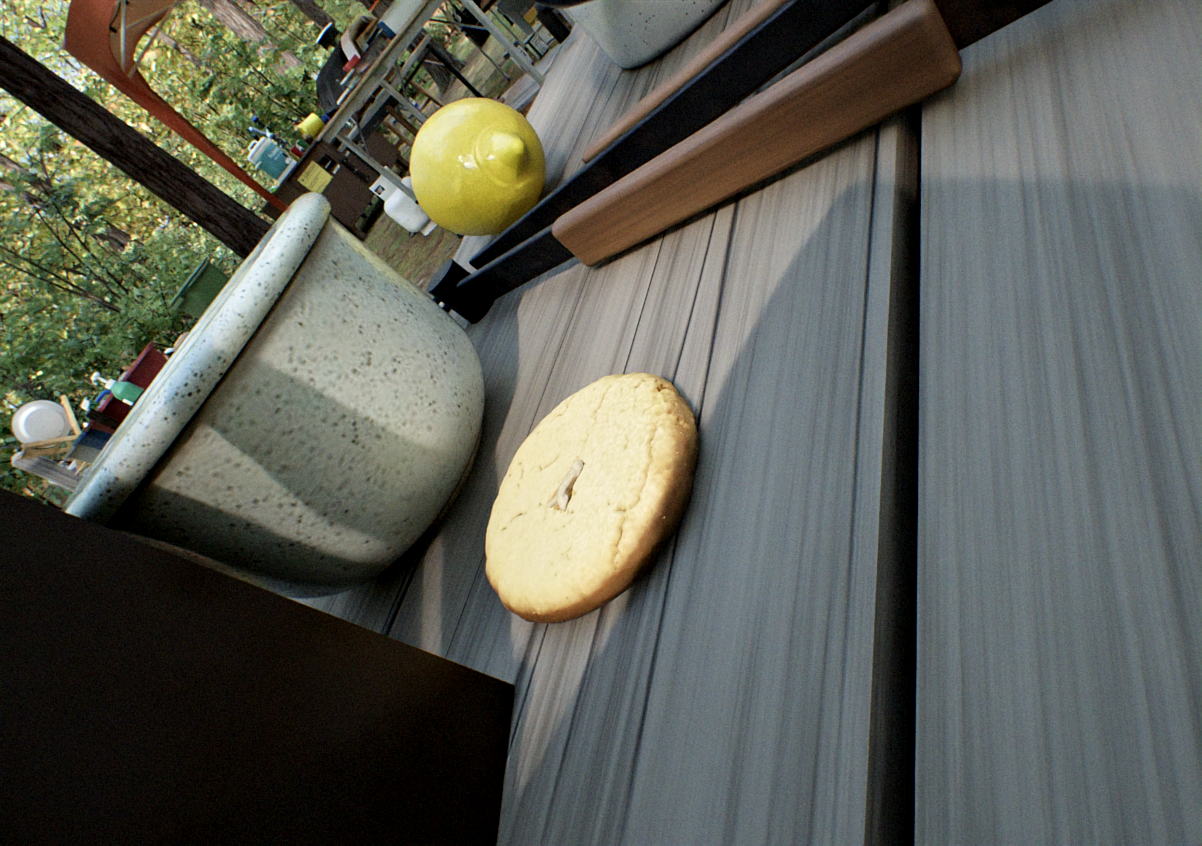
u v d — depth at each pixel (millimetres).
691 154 175
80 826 82
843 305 135
